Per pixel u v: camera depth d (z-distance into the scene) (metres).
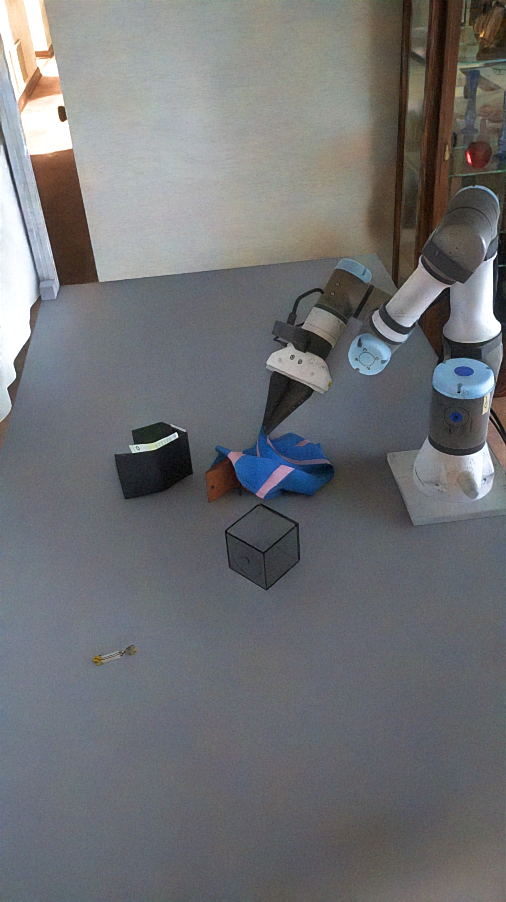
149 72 2.353
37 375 1.691
